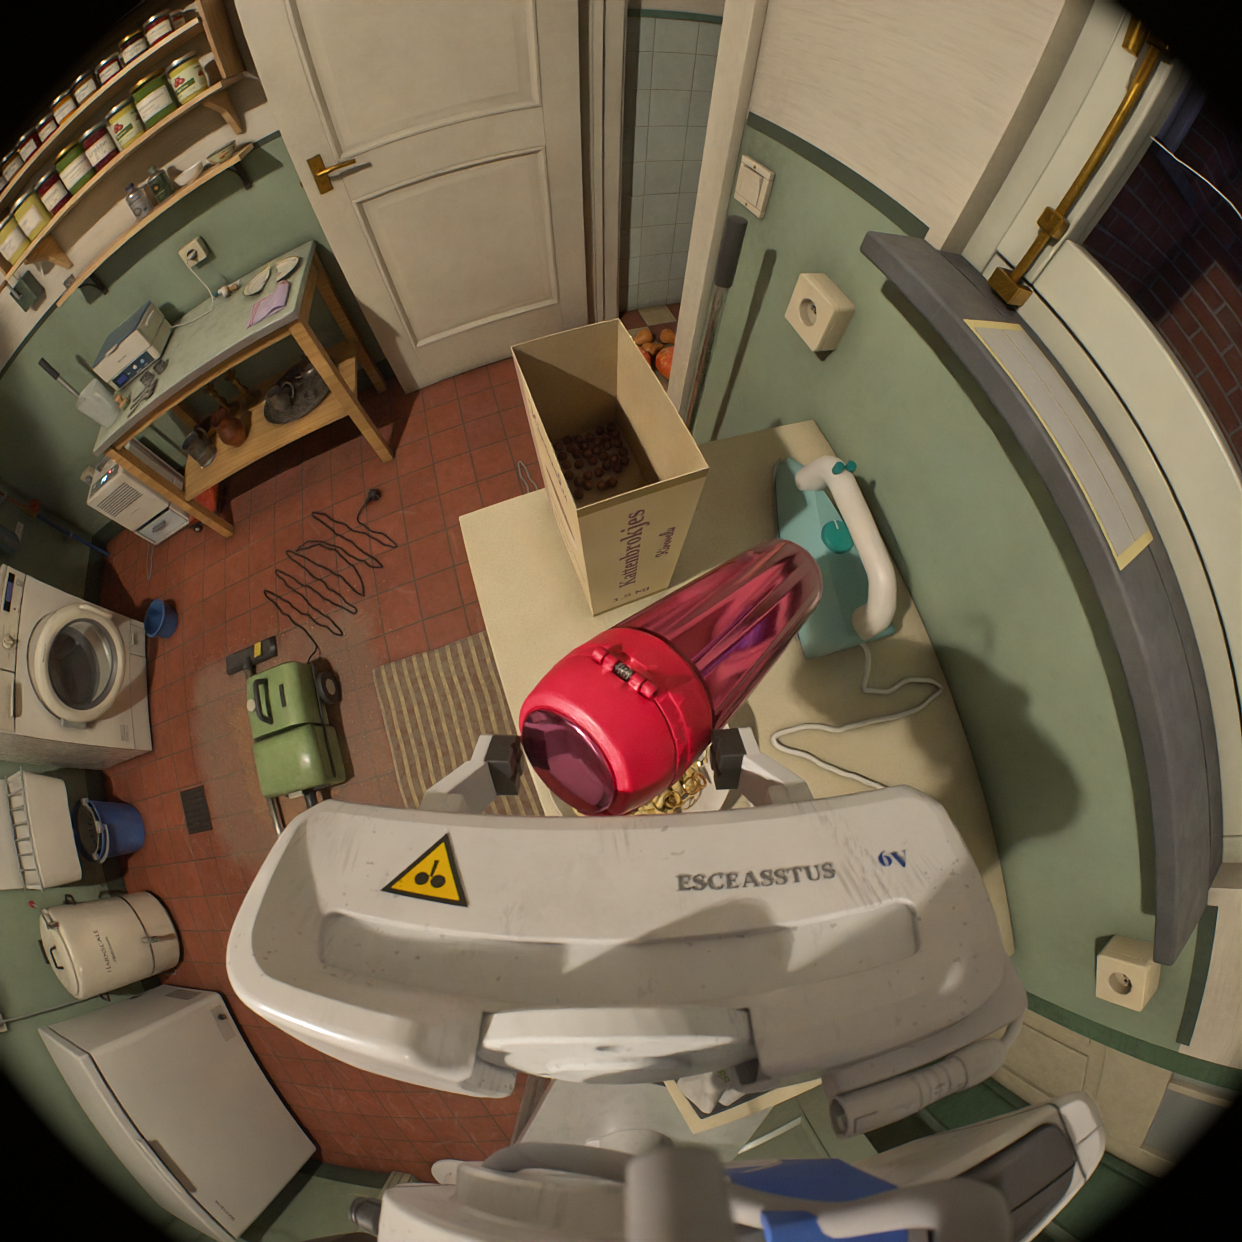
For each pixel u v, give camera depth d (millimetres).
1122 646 201
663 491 300
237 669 1288
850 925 81
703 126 1001
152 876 1016
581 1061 58
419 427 1611
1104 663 275
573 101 767
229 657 1288
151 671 1273
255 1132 497
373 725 1290
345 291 1200
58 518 1052
